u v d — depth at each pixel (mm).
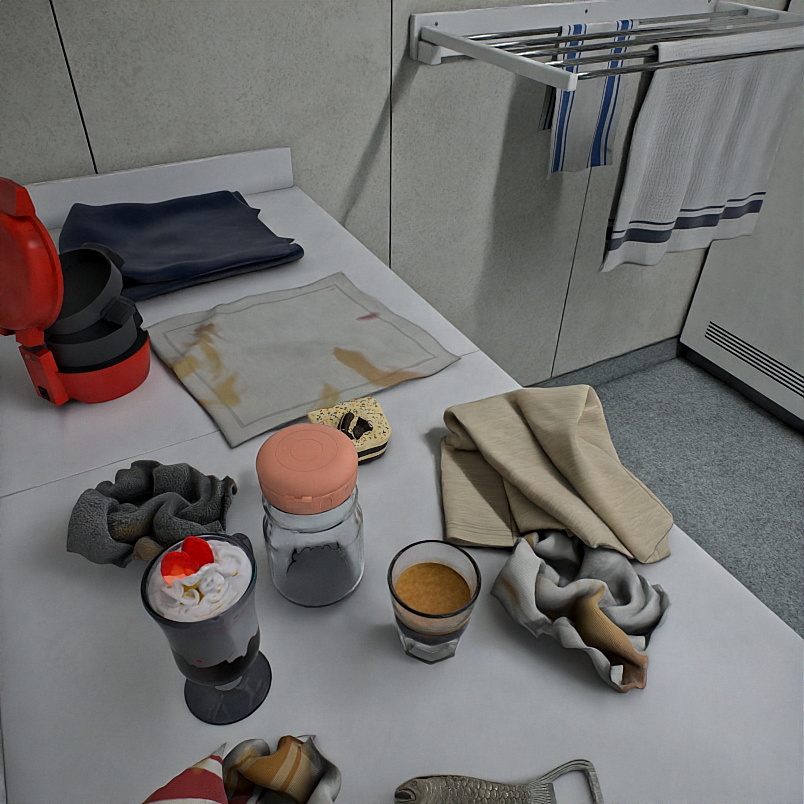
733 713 515
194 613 424
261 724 504
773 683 535
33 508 672
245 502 681
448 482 695
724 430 2160
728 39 1247
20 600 587
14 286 671
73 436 758
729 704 521
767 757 490
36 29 1047
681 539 650
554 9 1432
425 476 714
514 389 836
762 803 465
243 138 1291
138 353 801
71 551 586
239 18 1173
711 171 1416
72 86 1116
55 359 771
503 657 550
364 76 1337
